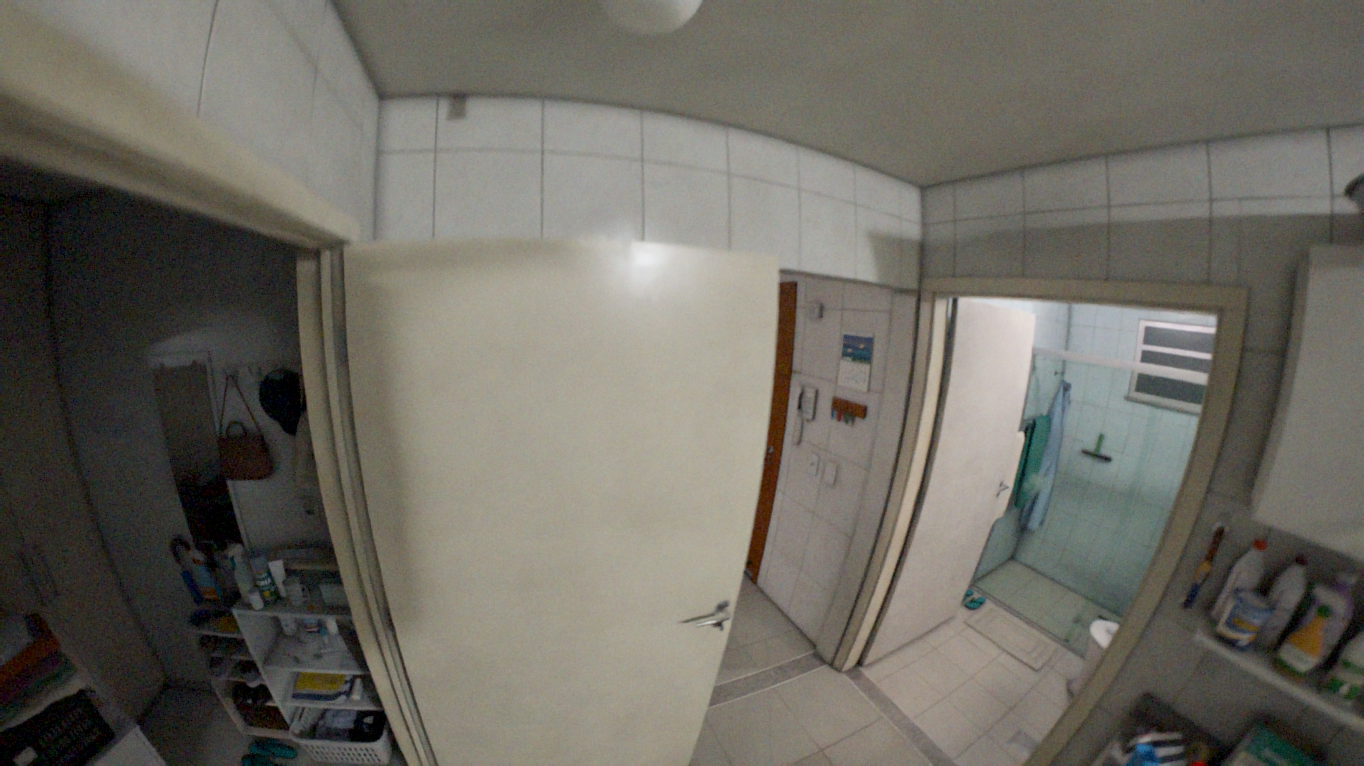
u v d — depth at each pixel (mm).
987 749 1036
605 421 947
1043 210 825
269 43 369
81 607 1024
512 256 832
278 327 1268
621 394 941
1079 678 1062
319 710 1502
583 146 1065
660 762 1331
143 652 1315
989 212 1032
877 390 1705
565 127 1043
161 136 228
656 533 1042
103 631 1108
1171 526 462
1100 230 649
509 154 1034
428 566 942
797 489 2314
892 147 1031
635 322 911
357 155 807
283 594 1263
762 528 2646
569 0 593
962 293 1210
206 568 1327
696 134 1113
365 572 948
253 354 1266
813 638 2044
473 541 949
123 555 1273
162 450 1245
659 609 1106
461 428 888
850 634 1751
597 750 1230
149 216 1058
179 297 1156
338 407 855
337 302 819
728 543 1101
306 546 1449
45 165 154
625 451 973
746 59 743
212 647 1222
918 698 1460
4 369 792
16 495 814
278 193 462
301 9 421
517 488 941
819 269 1289
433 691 1033
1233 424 321
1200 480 397
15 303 825
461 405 877
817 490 2136
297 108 490
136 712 1133
